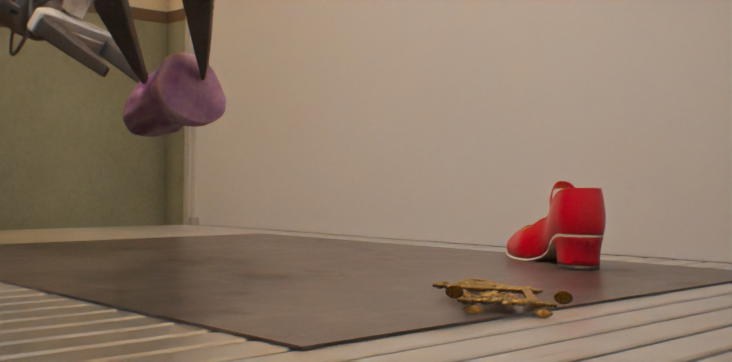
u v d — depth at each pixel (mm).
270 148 1887
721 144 1172
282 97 1860
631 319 672
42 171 2053
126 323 635
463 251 1297
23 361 499
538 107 1386
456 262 1116
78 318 656
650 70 1248
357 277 931
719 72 1175
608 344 566
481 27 1472
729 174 1163
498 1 1447
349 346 552
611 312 713
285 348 545
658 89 1239
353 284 866
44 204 2056
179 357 514
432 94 1550
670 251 1222
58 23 1141
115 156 2179
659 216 1235
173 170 2247
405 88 1598
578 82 1334
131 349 537
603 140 1301
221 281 884
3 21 1225
